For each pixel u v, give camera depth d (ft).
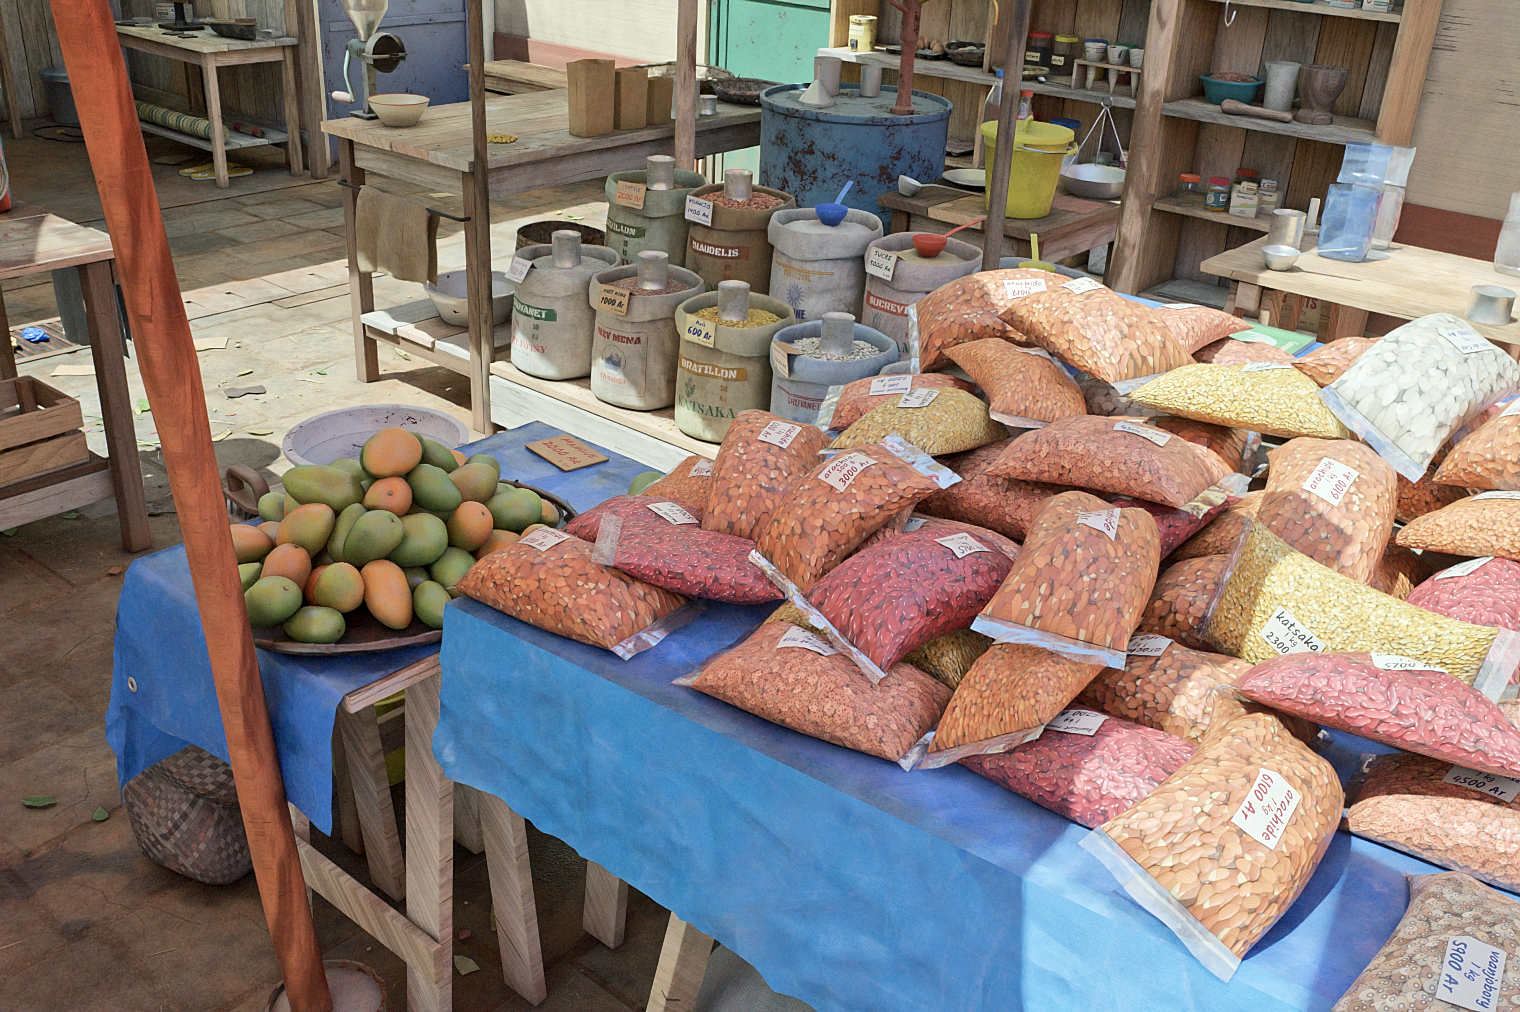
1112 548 4.464
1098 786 4.060
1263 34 16.099
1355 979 3.568
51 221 10.671
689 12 13.203
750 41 21.187
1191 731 4.349
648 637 5.161
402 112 13.163
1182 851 3.662
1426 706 3.870
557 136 13.263
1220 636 4.667
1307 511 4.783
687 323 11.139
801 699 4.523
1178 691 4.392
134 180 4.402
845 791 4.288
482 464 6.209
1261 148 16.500
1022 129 12.226
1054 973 3.919
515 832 6.478
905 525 5.487
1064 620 4.361
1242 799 3.706
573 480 7.114
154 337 4.634
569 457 7.327
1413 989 3.305
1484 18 14.727
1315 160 16.149
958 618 4.727
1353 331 16.056
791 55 20.781
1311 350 7.023
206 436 4.888
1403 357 5.191
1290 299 11.831
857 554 4.836
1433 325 5.329
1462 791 3.983
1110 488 5.233
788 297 11.882
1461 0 14.813
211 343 15.260
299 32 21.065
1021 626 4.408
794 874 4.488
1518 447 4.821
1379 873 3.947
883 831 4.213
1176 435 5.641
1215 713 4.196
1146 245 16.782
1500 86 14.821
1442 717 3.852
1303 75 15.083
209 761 7.331
